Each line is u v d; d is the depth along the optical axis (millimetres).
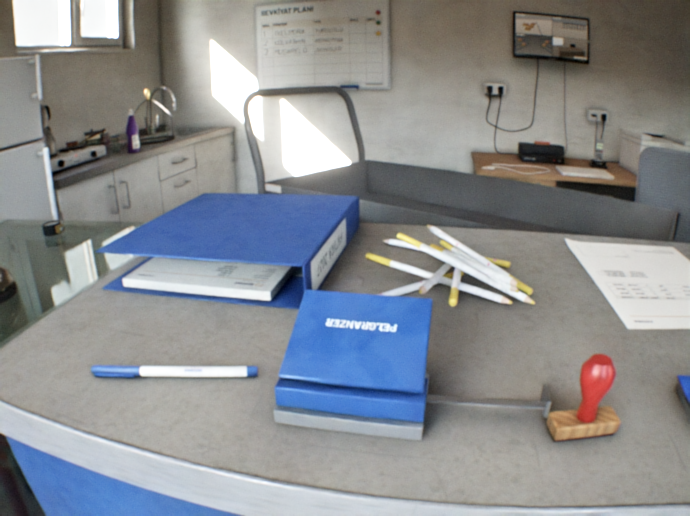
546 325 491
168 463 317
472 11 2774
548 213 1682
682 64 2535
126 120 3027
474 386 398
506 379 405
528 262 662
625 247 712
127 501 411
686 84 2574
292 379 358
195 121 3445
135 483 339
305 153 3357
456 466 311
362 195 2158
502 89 2856
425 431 348
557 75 2794
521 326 492
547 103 2875
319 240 599
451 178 1915
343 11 2937
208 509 380
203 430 351
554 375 404
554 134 2935
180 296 576
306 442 340
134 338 482
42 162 1651
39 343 464
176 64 3315
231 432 350
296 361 365
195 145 2903
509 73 2866
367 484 299
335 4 2929
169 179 2649
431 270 644
